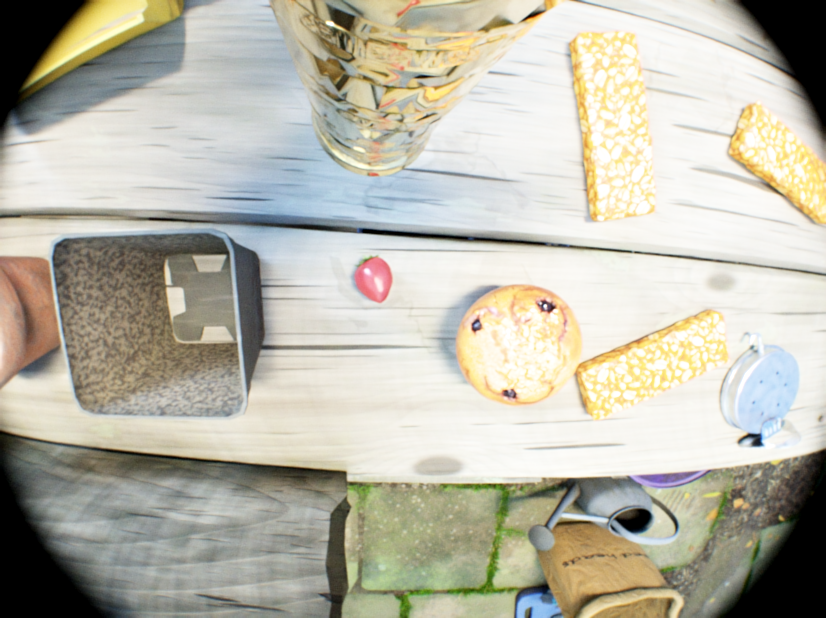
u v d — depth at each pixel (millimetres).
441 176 242
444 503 1232
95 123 217
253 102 224
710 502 1336
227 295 243
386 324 258
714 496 1333
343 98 77
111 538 181
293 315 251
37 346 203
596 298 265
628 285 266
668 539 979
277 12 56
